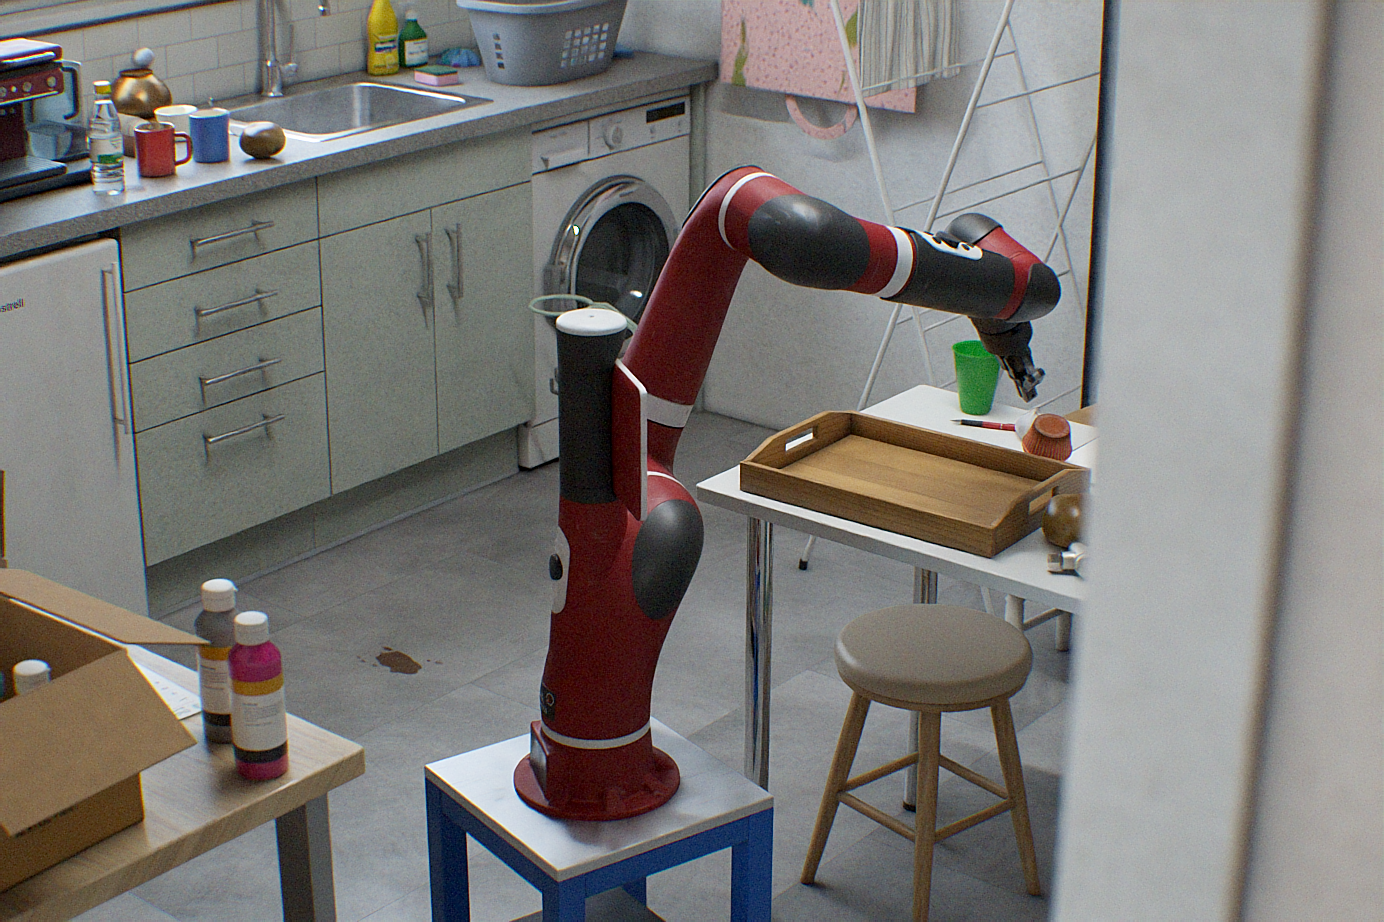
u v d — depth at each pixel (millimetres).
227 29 5096
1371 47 622
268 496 4743
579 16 5243
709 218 2820
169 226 4371
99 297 4225
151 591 4629
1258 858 719
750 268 5653
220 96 5127
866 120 4484
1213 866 714
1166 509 691
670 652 4518
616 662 2729
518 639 4572
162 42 4959
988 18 5018
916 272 2791
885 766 3697
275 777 2199
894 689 3402
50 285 4128
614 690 2744
